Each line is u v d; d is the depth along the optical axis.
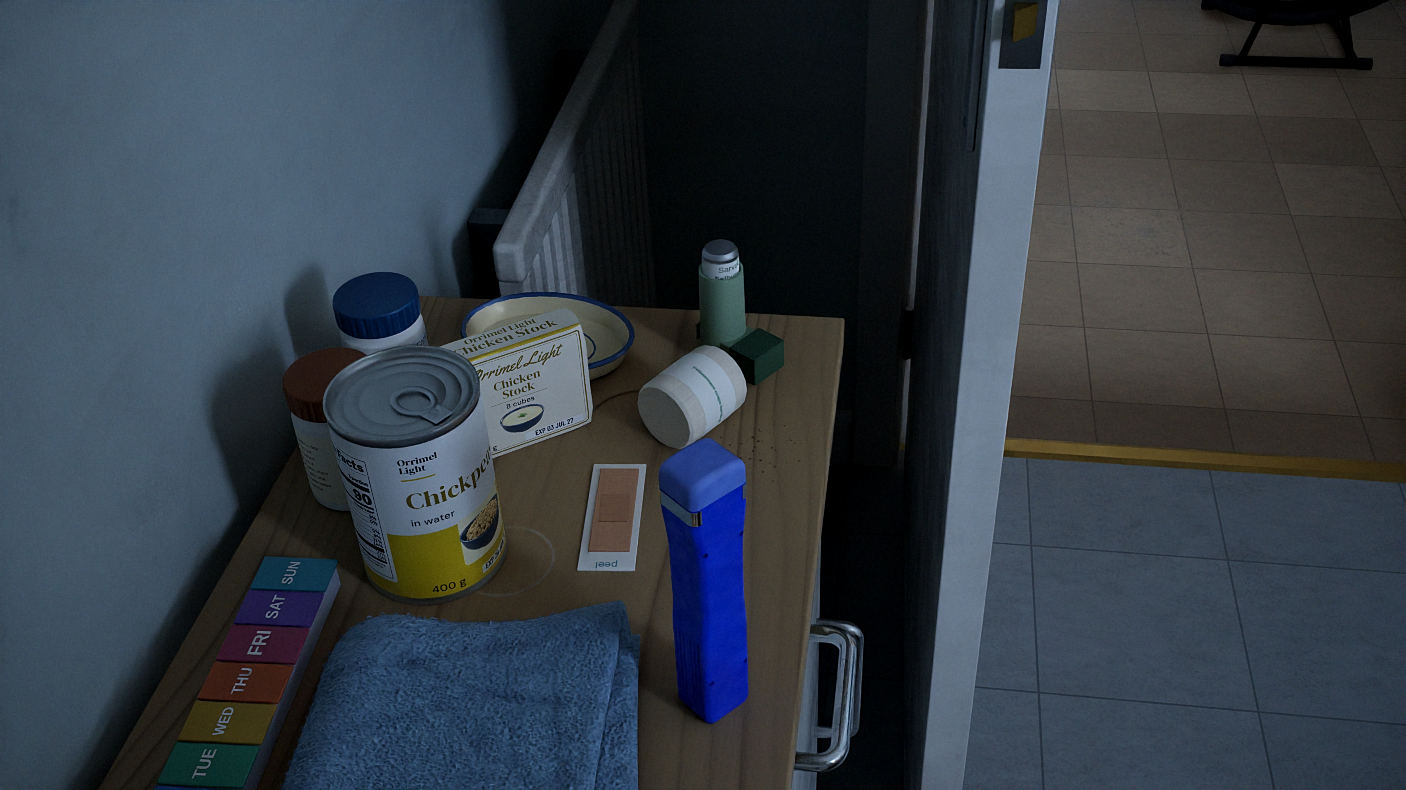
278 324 0.833
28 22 0.583
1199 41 3.062
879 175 1.711
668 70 1.682
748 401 0.840
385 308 0.791
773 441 0.810
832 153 1.718
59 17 0.603
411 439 0.651
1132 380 2.133
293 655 0.667
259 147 0.795
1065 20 3.175
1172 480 1.953
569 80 1.429
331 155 0.893
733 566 0.600
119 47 0.650
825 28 1.620
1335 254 2.383
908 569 1.666
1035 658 1.710
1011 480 1.965
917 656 1.358
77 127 0.621
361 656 0.656
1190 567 1.820
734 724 0.651
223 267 0.761
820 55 1.642
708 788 0.623
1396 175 2.581
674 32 1.651
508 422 0.797
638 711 0.659
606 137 1.365
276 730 0.652
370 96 0.951
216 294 0.756
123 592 0.682
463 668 0.657
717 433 0.817
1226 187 2.571
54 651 0.628
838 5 1.601
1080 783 1.566
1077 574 1.818
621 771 0.612
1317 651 1.702
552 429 0.816
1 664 0.591
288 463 0.811
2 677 0.592
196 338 0.737
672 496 0.572
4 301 0.578
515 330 0.783
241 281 0.783
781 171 1.743
